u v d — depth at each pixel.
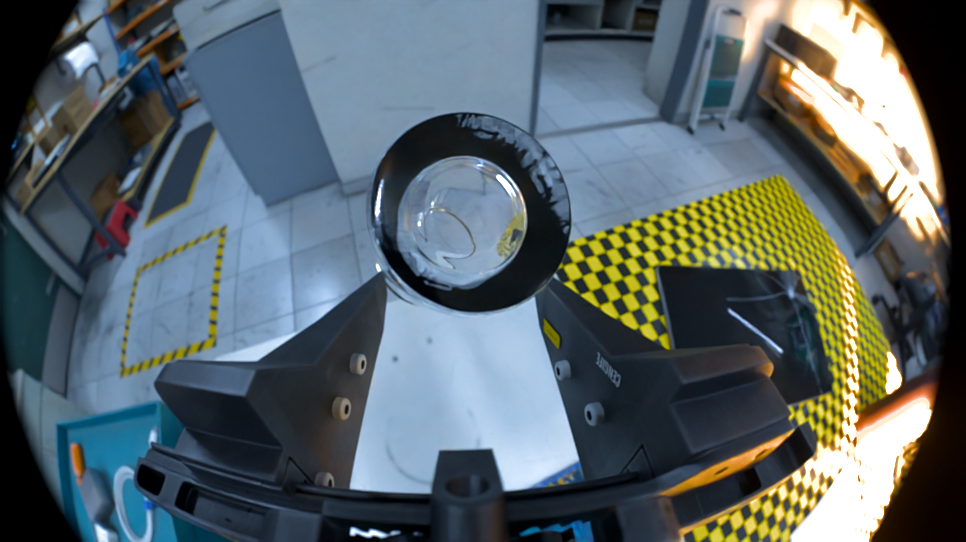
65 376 0.938
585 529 0.211
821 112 1.525
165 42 2.108
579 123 1.833
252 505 0.051
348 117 1.247
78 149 1.056
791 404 0.234
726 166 1.652
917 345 0.784
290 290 1.281
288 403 0.060
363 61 1.078
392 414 0.273
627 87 2.128
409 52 1.113
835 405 0.225
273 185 1.484
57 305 1.006
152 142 1.974
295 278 1.312
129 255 1.460
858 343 0.258
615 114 1.902
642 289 0.329
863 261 1.237
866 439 0.165
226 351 1.132
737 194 0.407
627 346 0.077
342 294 1.265
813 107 1.586
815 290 0.312
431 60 1.171
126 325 1.185
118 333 1.158
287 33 0.956
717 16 1.191
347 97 1.174
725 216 0.383
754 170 1.648
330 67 1.046
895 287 1.081
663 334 0.301
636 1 2.406
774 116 2.024
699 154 1.701
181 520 0.194
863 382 0.227
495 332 0.312
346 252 1.373
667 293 0.316
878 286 1.122
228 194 1.652
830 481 0.176
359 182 1.525
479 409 0.274
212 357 1.116
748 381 0.052
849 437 0.196
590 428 0.085
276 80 1.091
